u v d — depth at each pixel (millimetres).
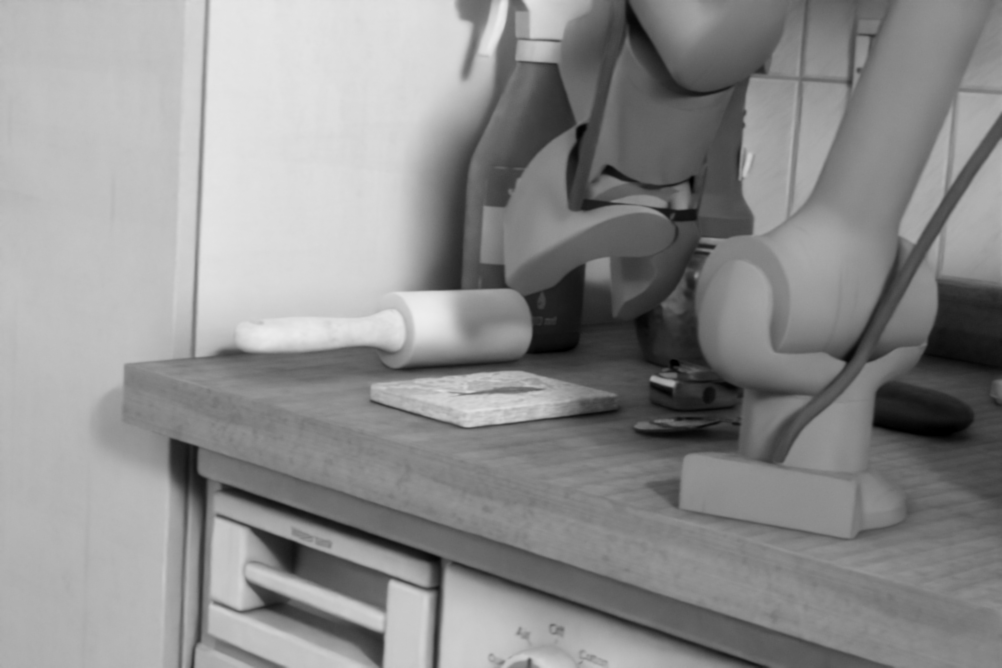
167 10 1235
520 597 1052
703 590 891
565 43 1476
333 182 1328
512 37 1433
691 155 1050
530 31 1346
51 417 1365
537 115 1349
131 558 1303
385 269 1376
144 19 1253
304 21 1288
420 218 1393
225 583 1245
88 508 1337
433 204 1401
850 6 1540
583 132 1122
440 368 1283
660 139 1033
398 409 1128
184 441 1180
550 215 1111
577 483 963
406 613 1120
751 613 872
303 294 1324
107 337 1307
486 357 1296
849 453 917
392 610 1128
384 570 1132
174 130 1237
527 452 1030
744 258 900
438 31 1378
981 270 1469
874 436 1141
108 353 1308
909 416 1146
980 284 1471
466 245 1363
